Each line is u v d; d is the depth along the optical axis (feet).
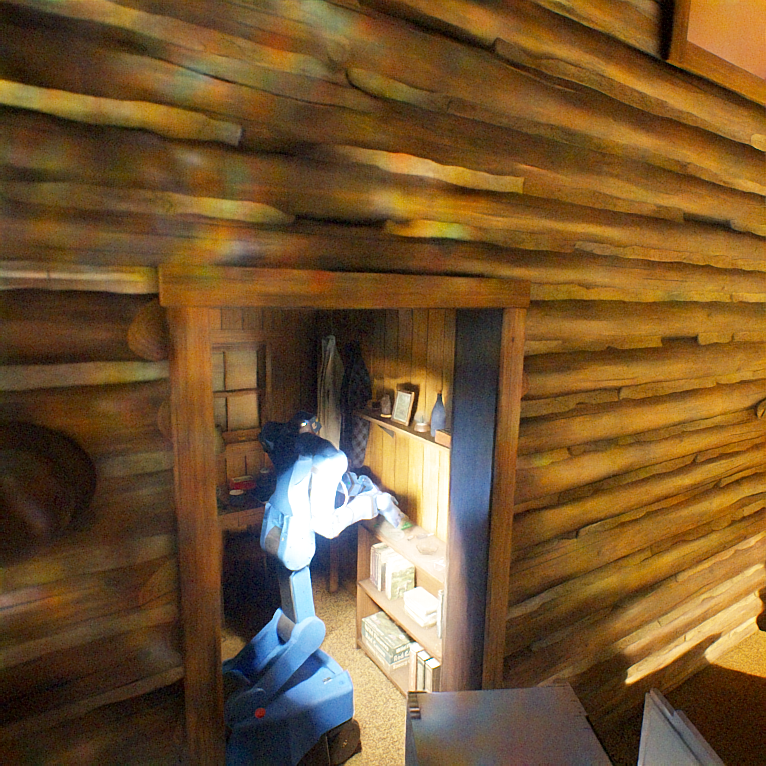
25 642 3.650
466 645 6.357
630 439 7.407
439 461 8.733
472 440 5.991
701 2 6.840
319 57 4.161
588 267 6.230
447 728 4.907
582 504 6.894
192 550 3.995
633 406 7.171
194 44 3.651
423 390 8.943
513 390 5.645
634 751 7.861
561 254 5.983
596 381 6.639
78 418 3.553
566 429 6.426
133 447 3.813
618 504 7.315
